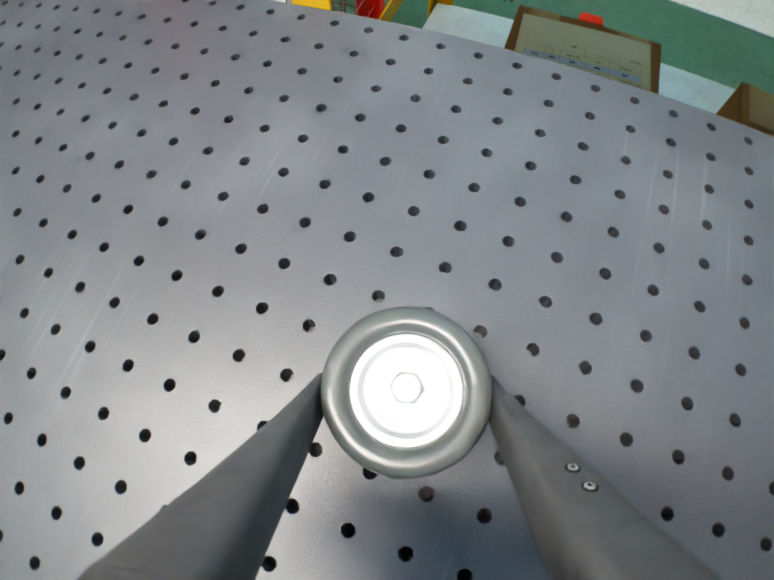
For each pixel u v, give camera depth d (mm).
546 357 191
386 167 229
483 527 167
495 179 225
